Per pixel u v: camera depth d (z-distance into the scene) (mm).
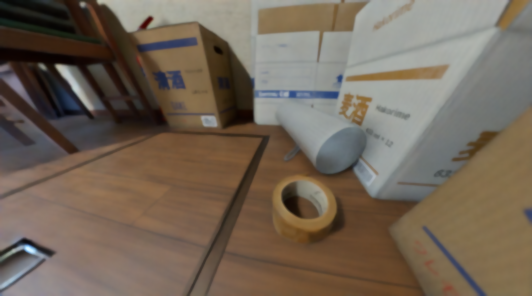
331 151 254
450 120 137
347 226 192
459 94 122
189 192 257
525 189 73
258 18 502
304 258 156
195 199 242
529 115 74
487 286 83
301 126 331
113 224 191
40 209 211
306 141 296
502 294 76
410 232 148
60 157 386
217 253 161
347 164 292
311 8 459
